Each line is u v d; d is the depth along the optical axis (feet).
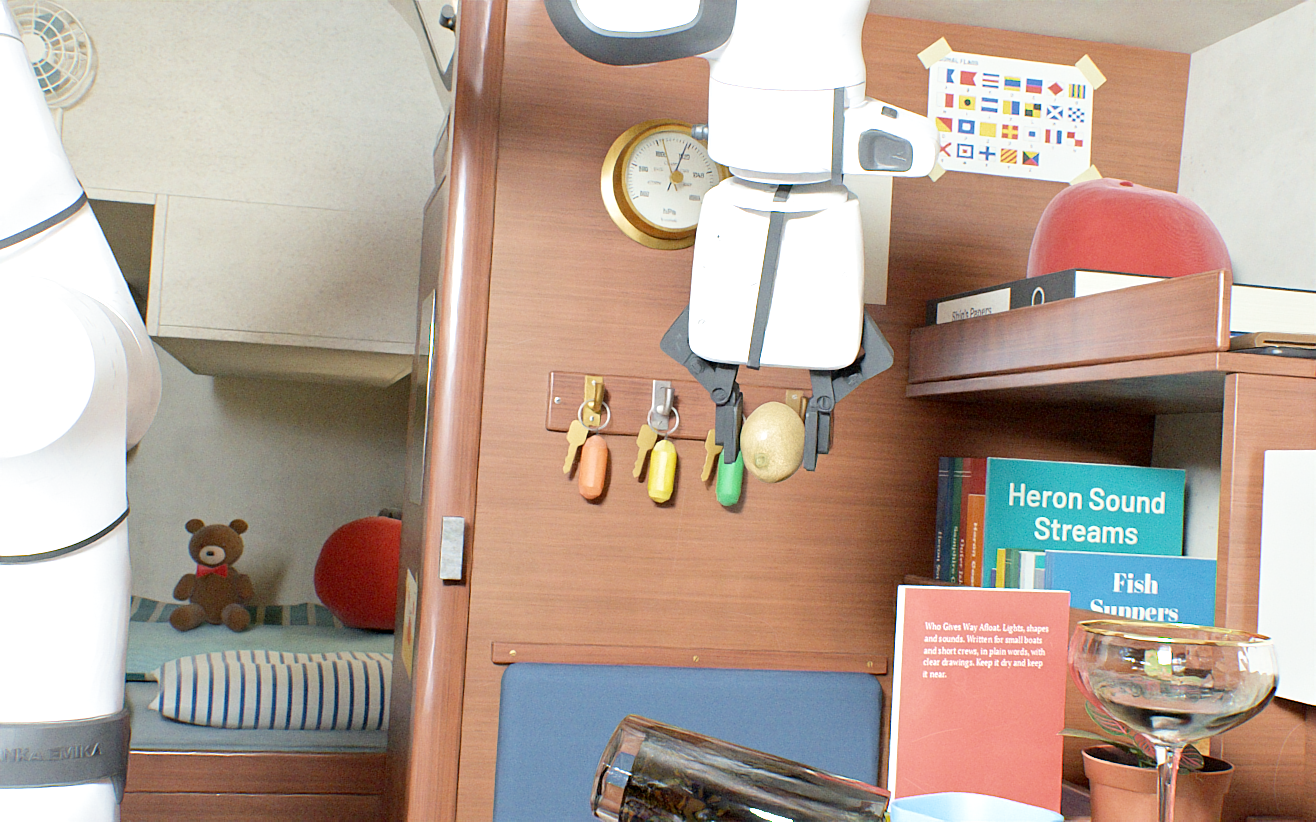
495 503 5.173
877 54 5.525
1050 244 4.856
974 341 4.974
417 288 9.380
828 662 5.350
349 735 9.641
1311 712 3.649
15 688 2.870
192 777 9.169
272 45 9.237
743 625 5.348
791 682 5.227
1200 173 5.641
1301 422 3.698
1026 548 5.051
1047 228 4.900
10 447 2.703
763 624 5.364
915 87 5.553
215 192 9.138
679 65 5.362
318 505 15.938
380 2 9.387
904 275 5.520
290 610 14.987
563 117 5.266
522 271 5.218
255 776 9.249
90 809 2.951
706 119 5.377
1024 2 5.325
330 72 9.307
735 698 5.174
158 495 15.595
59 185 3.049
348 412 16.035
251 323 9.159
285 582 15.841
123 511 2.972
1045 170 5.649
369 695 9.703
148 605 14.913
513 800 5.003
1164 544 5.161
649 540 5.285
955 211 5.571
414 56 9.421
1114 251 4.692
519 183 5.225
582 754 5.055
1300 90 5.133
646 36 2.799
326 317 9.256
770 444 3.174
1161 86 5.770
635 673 5.122
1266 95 5.313
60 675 2.906
